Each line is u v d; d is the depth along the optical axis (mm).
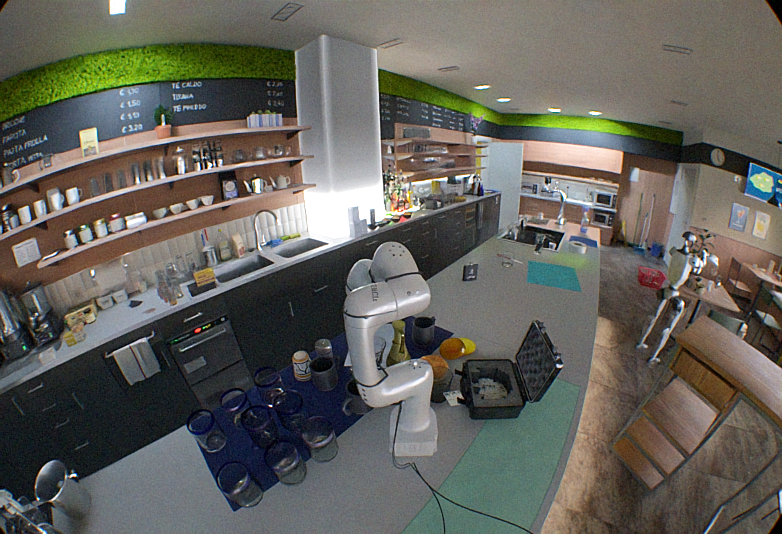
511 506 457
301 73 2013
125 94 1118
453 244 3947
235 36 1427
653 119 3074
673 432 830
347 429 710
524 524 407
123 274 1366
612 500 929
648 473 939
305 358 876
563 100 3535
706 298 1465
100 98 987
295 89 2126
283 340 2075
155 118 1276
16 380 533
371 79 2213
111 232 1268
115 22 664
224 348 1685
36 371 656
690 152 2834
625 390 1665
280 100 2060
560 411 687
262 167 2146
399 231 2886
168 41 1149
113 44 847
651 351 1985
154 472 481
